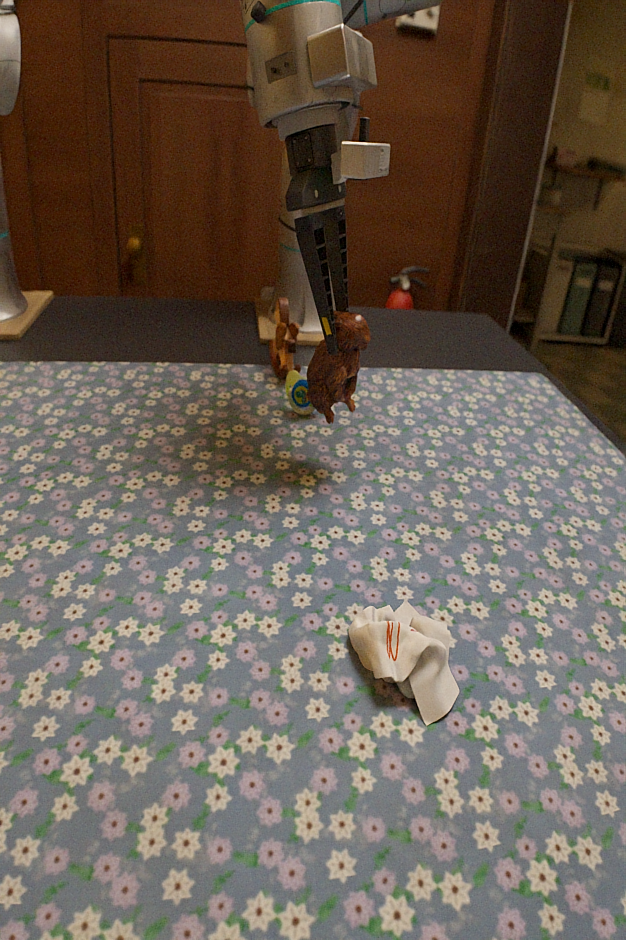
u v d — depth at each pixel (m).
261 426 0.702
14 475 0.563
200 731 0.363
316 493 0.597
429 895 0.294
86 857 0.289
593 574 0.535
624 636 0.470
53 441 0.623
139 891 0.279
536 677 0.427
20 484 0.553
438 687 0.392
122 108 1.445
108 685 0.382
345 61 0.410
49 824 0.299
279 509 0.567
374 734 0.375
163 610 0.444
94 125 1.445
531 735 0.384
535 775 0.359
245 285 1.743
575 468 0.702
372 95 1.547
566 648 0.454
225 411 0.724
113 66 1.391
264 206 1.643
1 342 0.835
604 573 0.538
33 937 0.250
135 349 0.859
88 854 0.290
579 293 3.942
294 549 0.520
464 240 1.745
